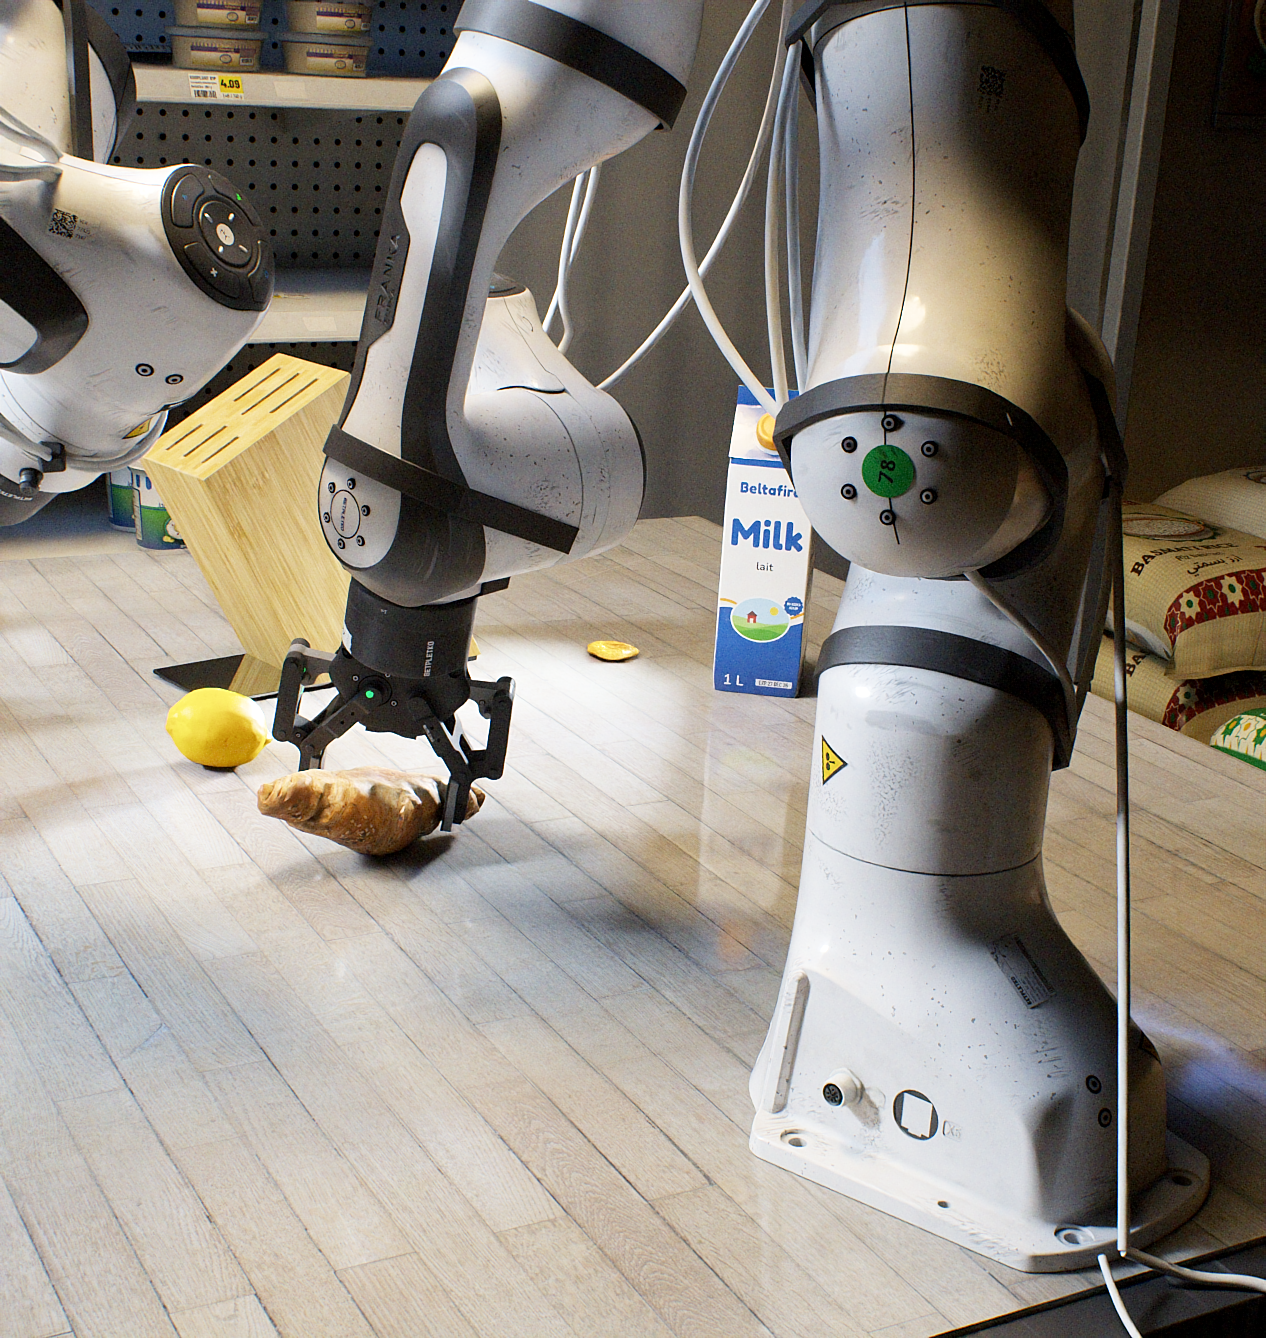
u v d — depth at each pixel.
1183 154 3.749
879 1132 0.942
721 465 2.515
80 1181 0.902
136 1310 0.816
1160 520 3.491
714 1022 1.084
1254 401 4.019
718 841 1.327
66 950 1.118
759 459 1.574
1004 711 0.909
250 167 2.744
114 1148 0.929
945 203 0.837
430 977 1.114
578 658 1.691
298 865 1.248
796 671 1.616
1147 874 1.319
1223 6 3.699
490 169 0.964
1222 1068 1.070
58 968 1.096
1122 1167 0.884
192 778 1.376
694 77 2.353
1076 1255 0.882
